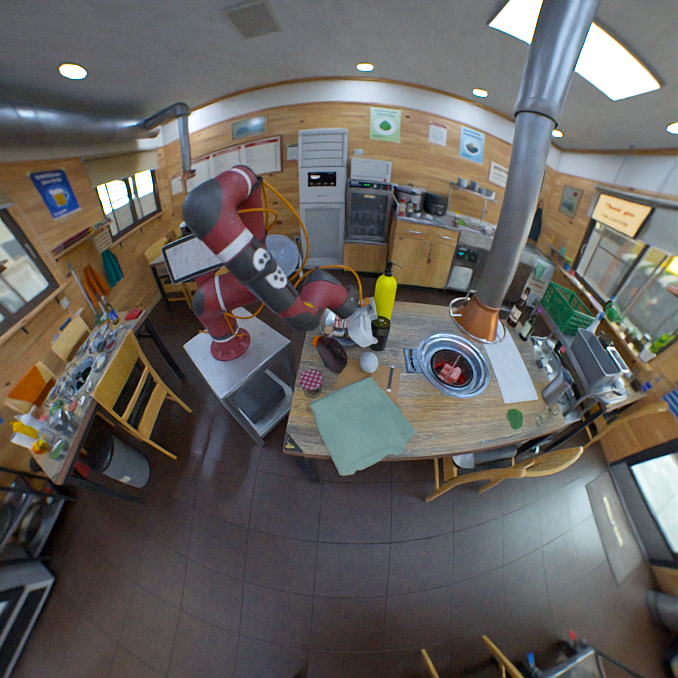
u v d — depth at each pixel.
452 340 0.928
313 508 1.013
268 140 1.663
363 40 0.449
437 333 0.932
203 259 0.647
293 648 0.316
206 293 0.650
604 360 0.516
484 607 0.392
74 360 0.703
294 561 0.759
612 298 0.902
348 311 0.708
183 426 1.278
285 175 2.059
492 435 0.603
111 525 0.541
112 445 0.679
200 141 1.486
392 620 0.450
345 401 0.688
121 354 0.682
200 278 0.679
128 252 1.593
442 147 1.600
